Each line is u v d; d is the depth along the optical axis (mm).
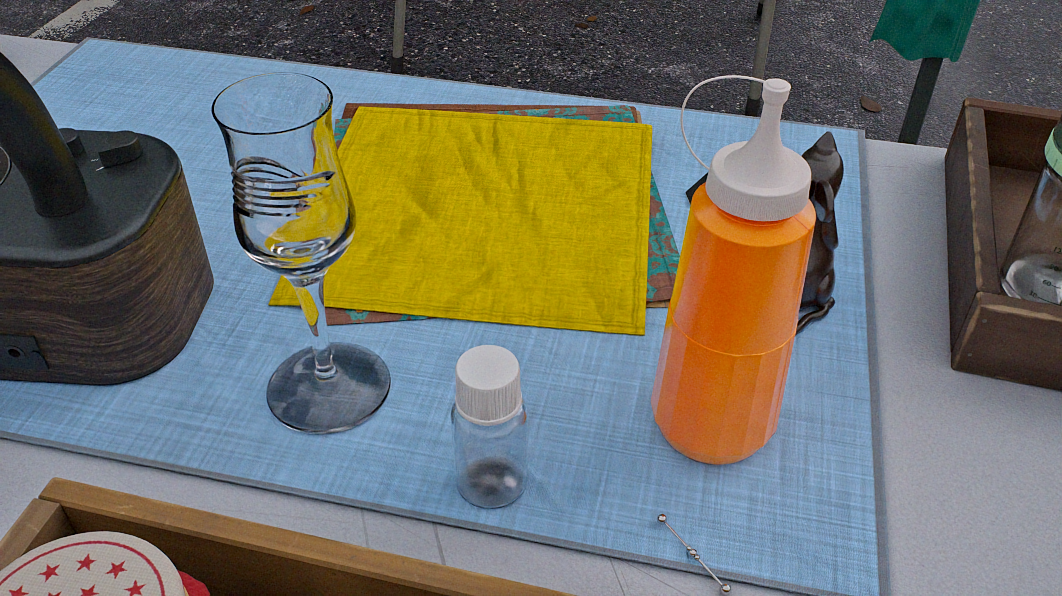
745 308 409
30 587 304
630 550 445
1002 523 461
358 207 632
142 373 520
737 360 427
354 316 559
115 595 303
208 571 399
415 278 580
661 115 728
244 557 383
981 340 517
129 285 486
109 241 468
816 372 530
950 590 434
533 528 454
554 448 490
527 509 462
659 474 478
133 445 489
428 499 466
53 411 506
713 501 466
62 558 312
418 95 748
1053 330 500
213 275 588
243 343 544
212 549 385
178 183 517
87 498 393
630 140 694
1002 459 490
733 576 436
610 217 626
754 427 459
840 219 633
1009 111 646
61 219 479
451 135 697
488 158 676
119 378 515
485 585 365
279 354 538
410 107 730
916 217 640
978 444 497
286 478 475
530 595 362
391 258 594
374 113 719
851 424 503
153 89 752
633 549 446
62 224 476
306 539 379
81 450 487
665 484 473
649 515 460
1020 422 508
